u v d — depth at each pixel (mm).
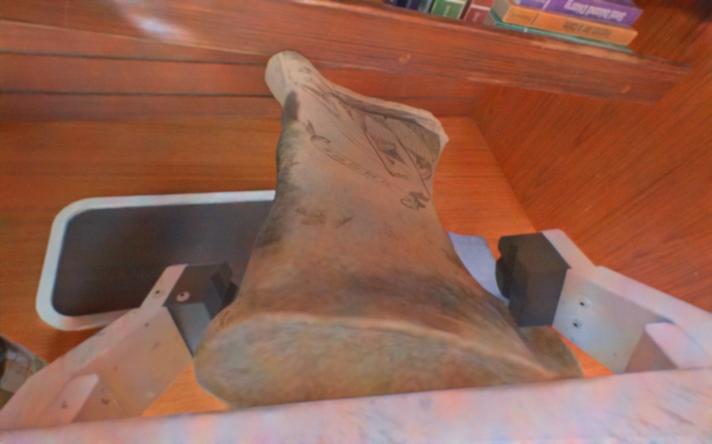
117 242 426
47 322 354
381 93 668
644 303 67
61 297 373
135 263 414
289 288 75
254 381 79
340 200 116
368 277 82
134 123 534
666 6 439
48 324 360
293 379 83
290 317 64
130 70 491
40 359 256
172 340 82
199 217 474
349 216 108
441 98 737
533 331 92
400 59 320
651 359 61
